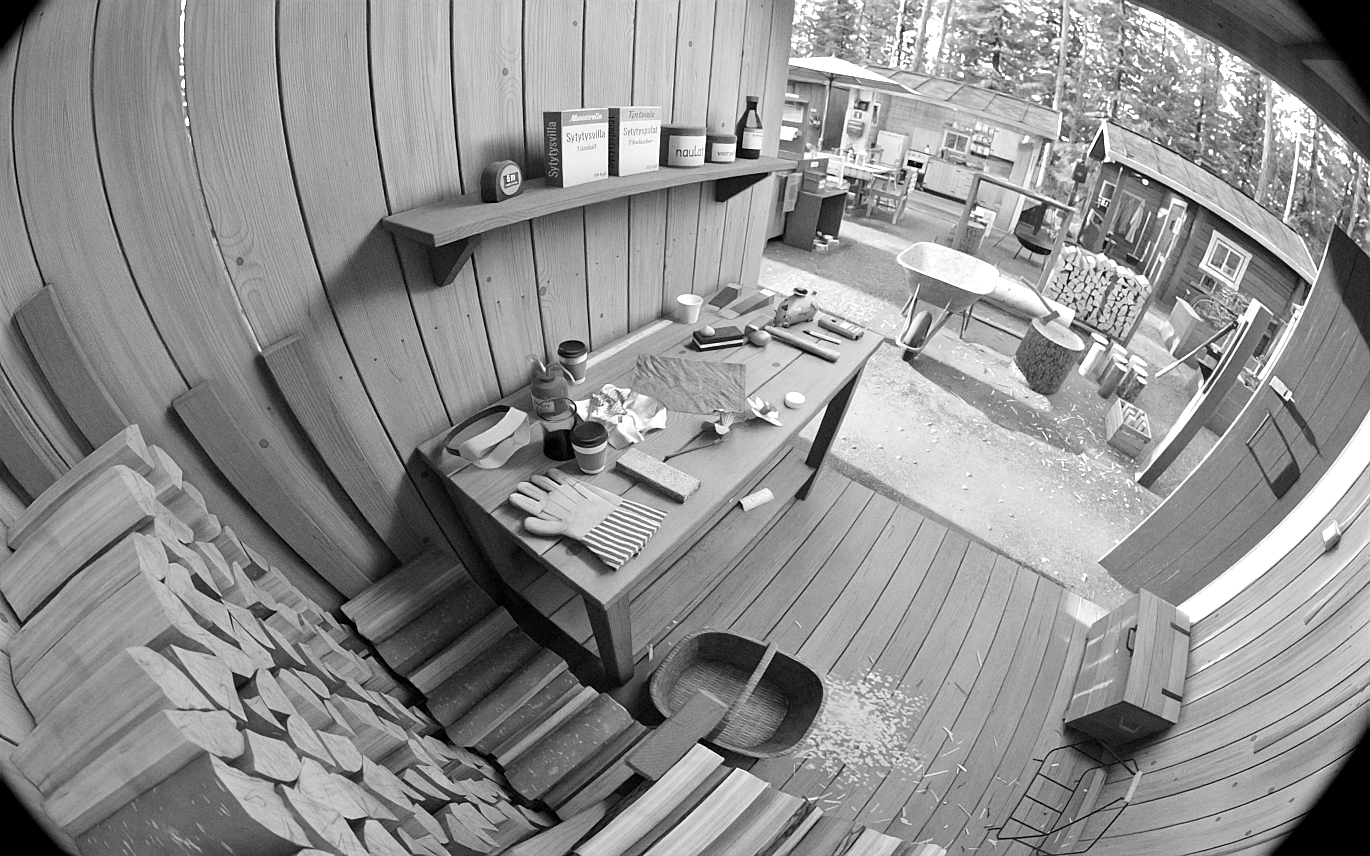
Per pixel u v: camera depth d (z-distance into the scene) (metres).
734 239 1.458
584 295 1.091
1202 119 6.012
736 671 1.321
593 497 0.818
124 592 0.202
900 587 1.567
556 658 0.861
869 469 2.052
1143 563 1.339
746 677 1.304
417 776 0.441
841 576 1.613
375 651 0.922
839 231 4.946
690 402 1.066
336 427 0.718
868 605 1.512
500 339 0.965
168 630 0.215
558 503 0.798
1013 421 2.375
